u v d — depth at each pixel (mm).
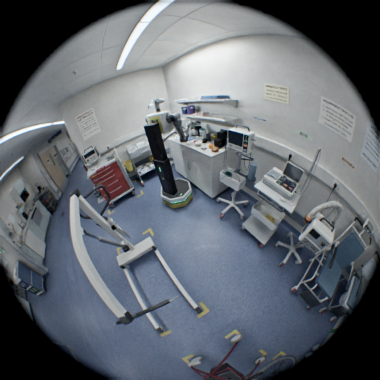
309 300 549
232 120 1391
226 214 1934
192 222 1922
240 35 381
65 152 4557
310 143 764
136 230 1935
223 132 1563
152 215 2123
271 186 1030
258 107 1052
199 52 946
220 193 2205
